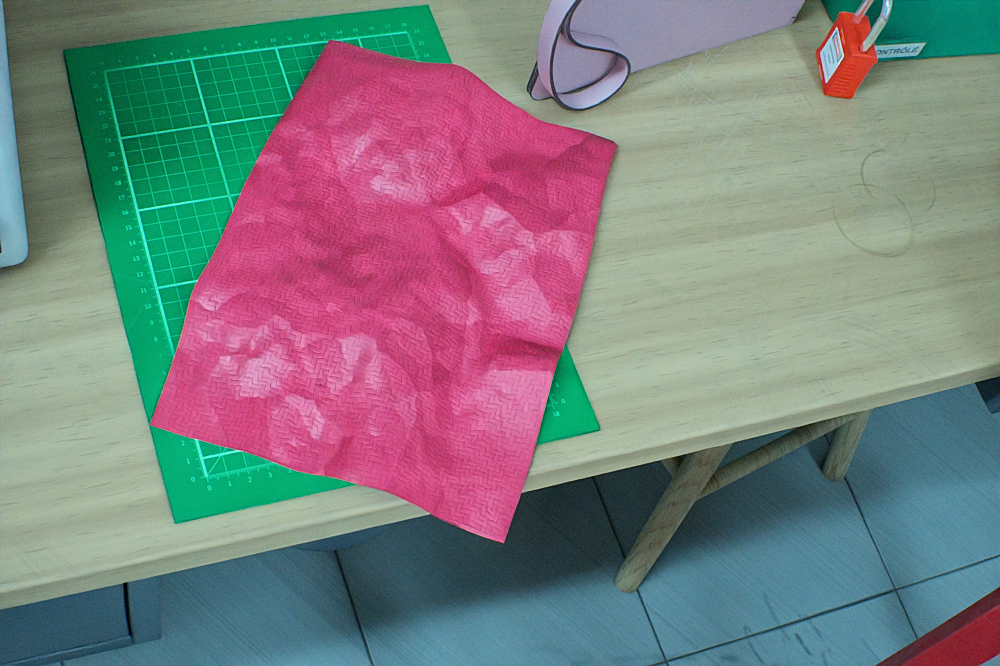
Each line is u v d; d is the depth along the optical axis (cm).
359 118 76.9
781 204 83.6
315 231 73.4
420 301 71.2
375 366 68.5
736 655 151.5
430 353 70.6
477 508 68.6
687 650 150.4
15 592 61.7
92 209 71.7
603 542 154.2
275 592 142.1
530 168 78.9
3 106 57.2
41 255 69.7
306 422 68.0
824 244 82.9
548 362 71.8
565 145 80.2
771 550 158.9
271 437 67.0
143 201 72.4
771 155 85.3
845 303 81.2
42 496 63.7
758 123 86.4
